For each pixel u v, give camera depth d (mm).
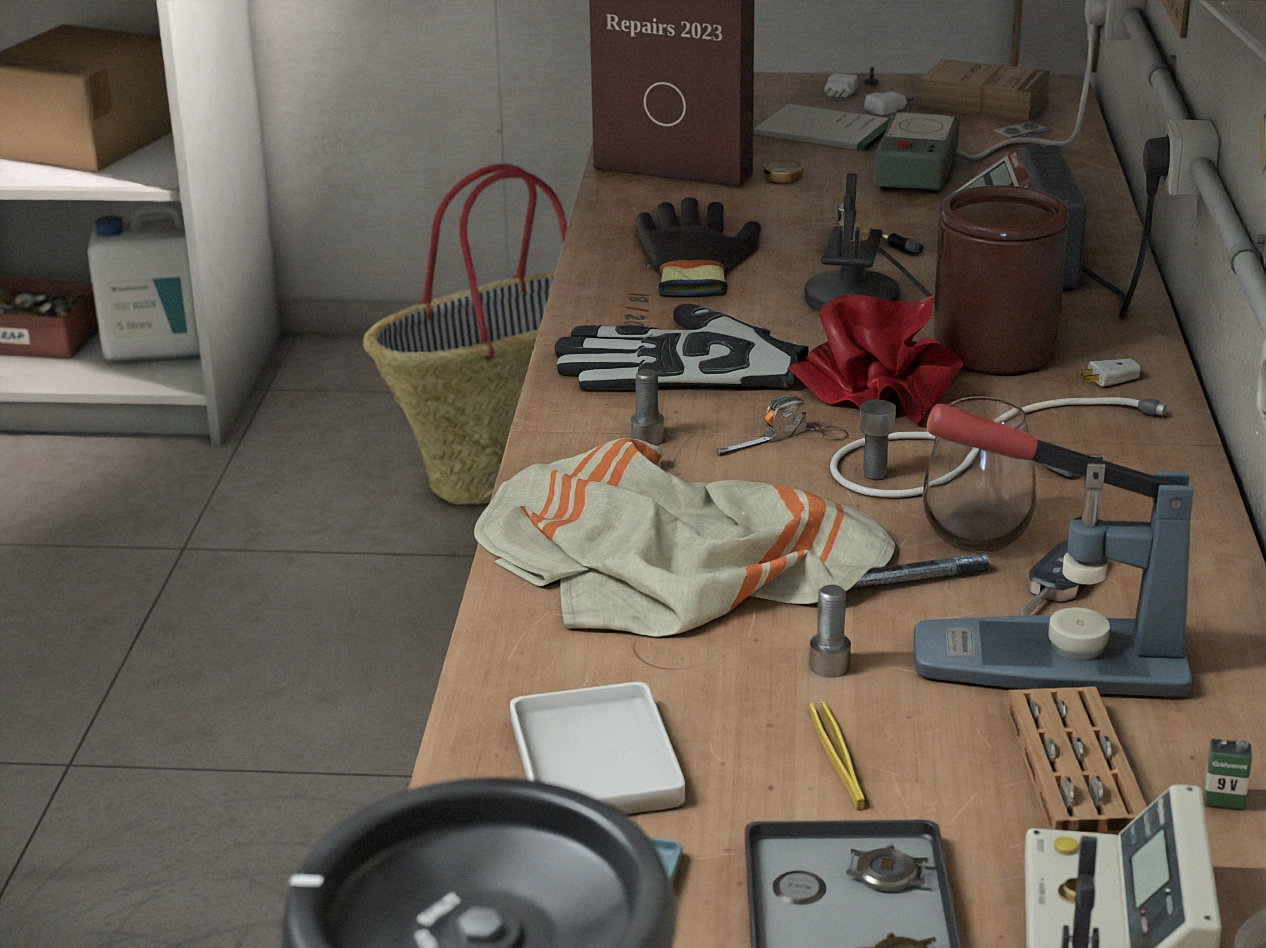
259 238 4042
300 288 4193
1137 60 2451
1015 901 1324
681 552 1678
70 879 2729
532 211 3555
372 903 873
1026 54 3812
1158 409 1905
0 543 3504
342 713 3051
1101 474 1475
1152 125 2336
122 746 2988
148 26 3948
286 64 3979
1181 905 1217
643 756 1459
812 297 2133
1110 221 2337
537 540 1727
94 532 3532
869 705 1516
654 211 2386
